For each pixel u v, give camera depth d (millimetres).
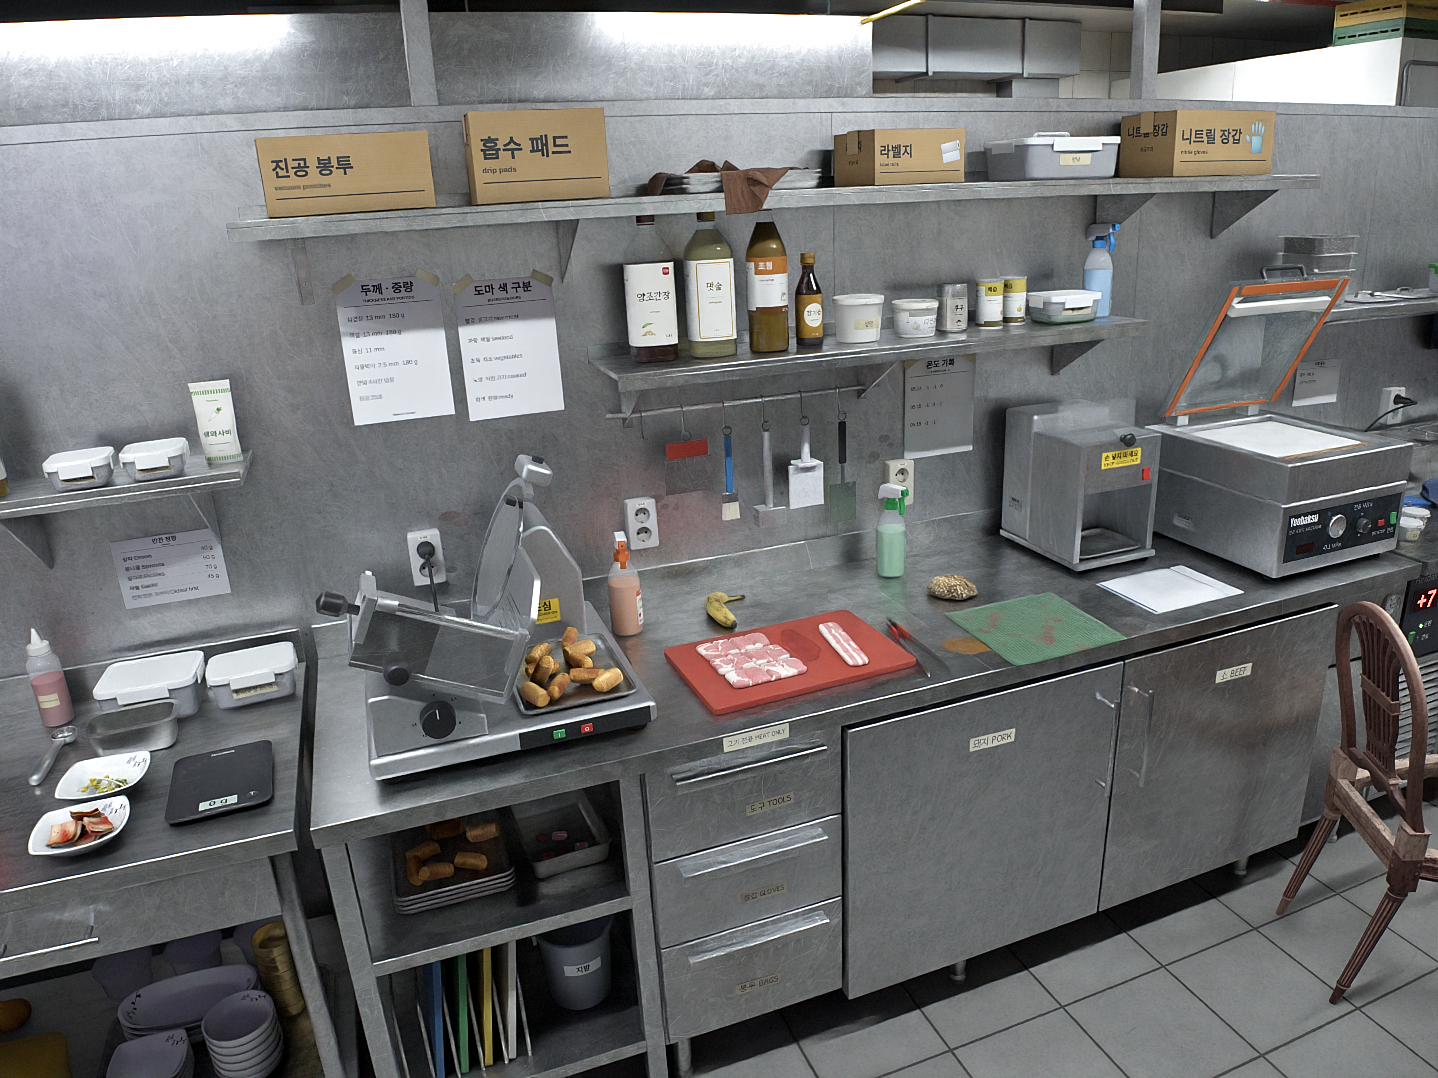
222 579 2057
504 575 1899
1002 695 1996
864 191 2038
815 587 2437
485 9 3934
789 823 1921
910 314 2250
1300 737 2398
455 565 2234
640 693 1821
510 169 1821
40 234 1769
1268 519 2280
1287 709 2346
